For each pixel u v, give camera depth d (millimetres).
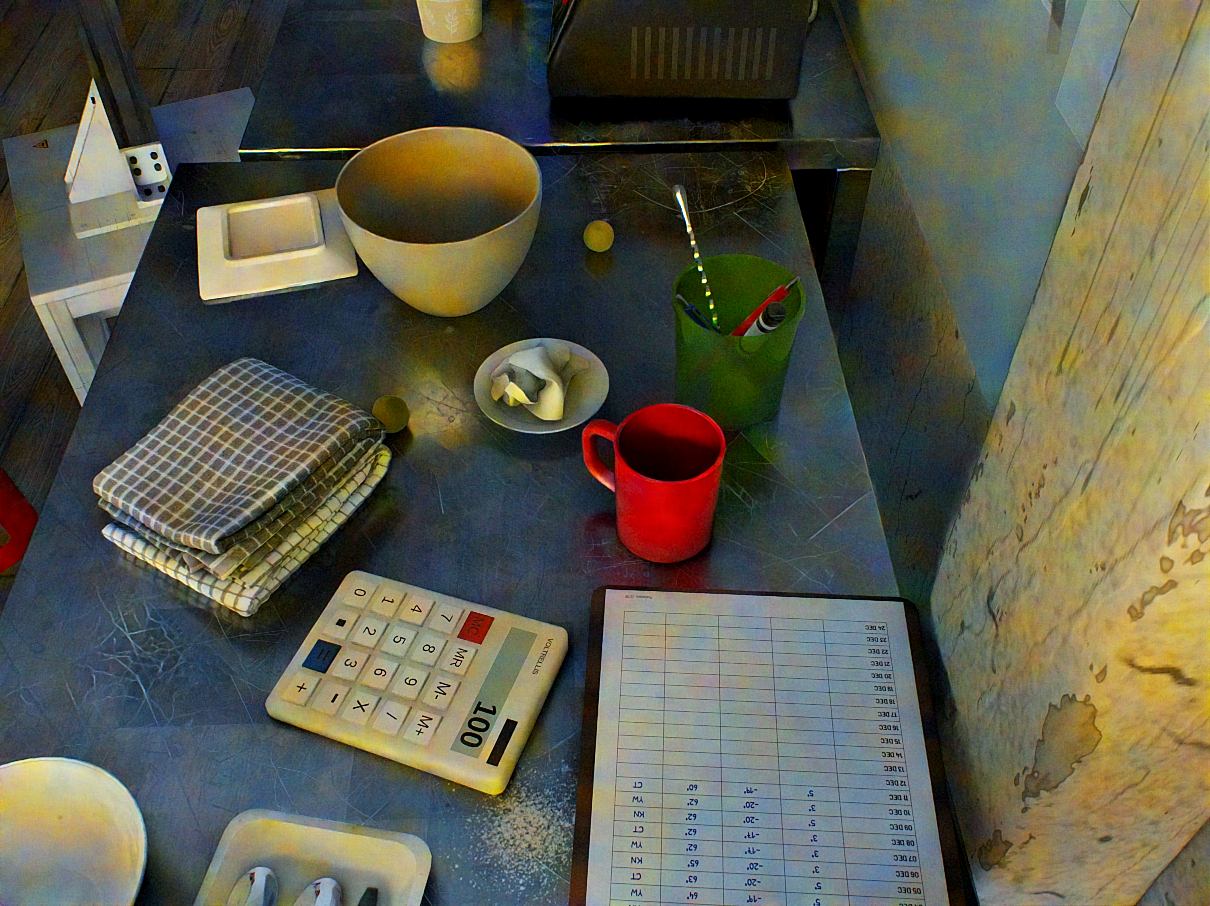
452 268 958
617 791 708
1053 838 675
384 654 789
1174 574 486
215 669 798
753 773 716
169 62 2986
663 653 777
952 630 758
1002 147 956
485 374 981
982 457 694
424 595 823
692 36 1238
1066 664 580
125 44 1602
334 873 695
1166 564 484
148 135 1712
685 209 917
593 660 774
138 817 659
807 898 663
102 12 1561
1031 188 898
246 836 696
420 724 747
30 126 2773
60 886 691
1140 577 501
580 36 1241
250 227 1125
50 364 2191
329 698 764
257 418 871
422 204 1093
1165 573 488
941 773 717
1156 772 618
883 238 1344
